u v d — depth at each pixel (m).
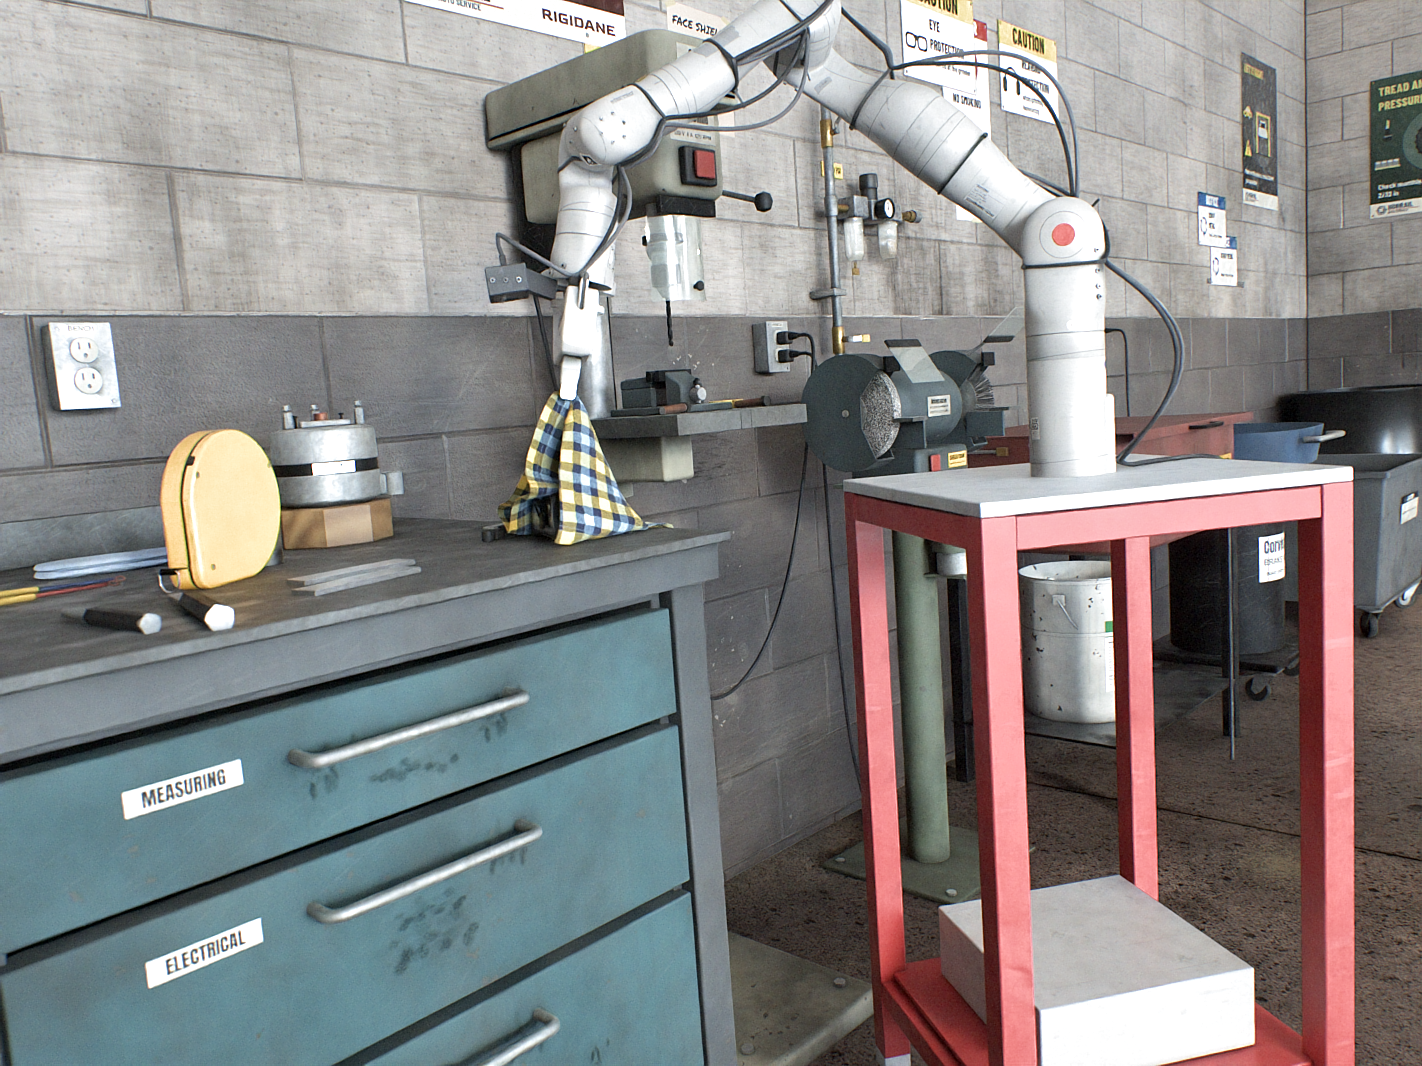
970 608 1.181
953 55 1.366
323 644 0.929
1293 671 3.672
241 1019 0.909
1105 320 3.745
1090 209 1.302
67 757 0.831
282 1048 0.935
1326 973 1.291
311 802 0.947
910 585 2.359
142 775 0.847
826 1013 1.816
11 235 1.407
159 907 0.878
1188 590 3.557
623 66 1.656
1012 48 3.228
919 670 2.378
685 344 2.296
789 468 2.550
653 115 1.285
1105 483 1.238
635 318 2.189
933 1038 1.444
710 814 1.310
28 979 0.795
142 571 1.288
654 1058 1.257
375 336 1.781
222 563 1.119
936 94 1.356
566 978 1.159
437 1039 1.046
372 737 0.951
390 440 1.810
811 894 2.347
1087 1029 1.307
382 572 1.095
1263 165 4.852
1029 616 2.872
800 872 2.458
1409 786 2.691
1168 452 2.651
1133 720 1.635
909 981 1.565
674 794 1.268
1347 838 1.278
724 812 2.423
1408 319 5.101
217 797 0.889
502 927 1.097
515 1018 1.112
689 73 1.304
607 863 1.196
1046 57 3.380
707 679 1.299
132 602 1.050
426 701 1.027
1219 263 4.500
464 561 1.170
